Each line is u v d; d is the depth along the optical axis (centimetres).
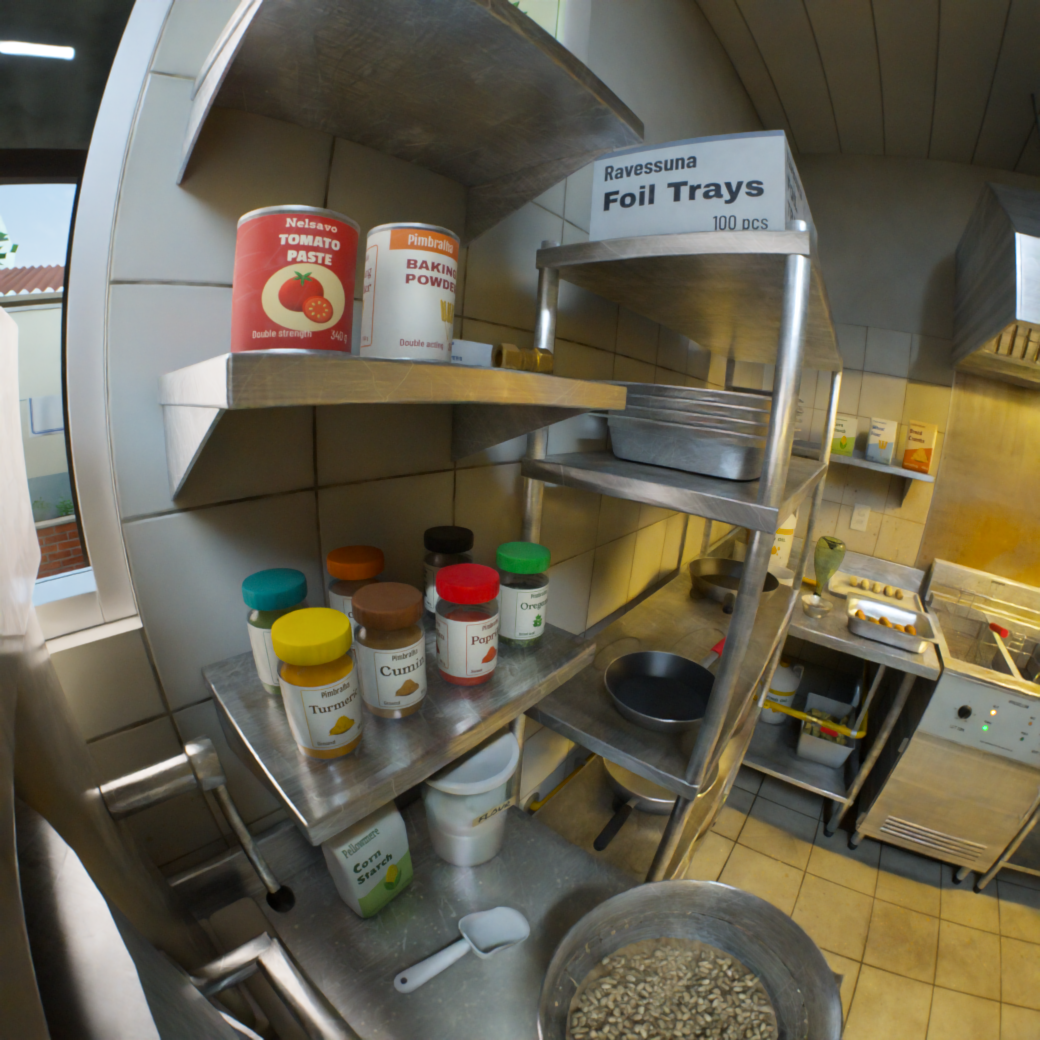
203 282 30.4
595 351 79.5
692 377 119.5
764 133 37.6
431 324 29.3
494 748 55.8
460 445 57.8
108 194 22.4
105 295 25.8
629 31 61.0
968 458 141.2
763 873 130.8
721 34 89.1
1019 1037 40.1
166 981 6.8
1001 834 91.7
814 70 93.0
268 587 34.3
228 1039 7.5
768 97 117.0
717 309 64.3
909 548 164.4
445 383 25.8
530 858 58.2
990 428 132.5
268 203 32.1
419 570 59.8
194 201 27.0
